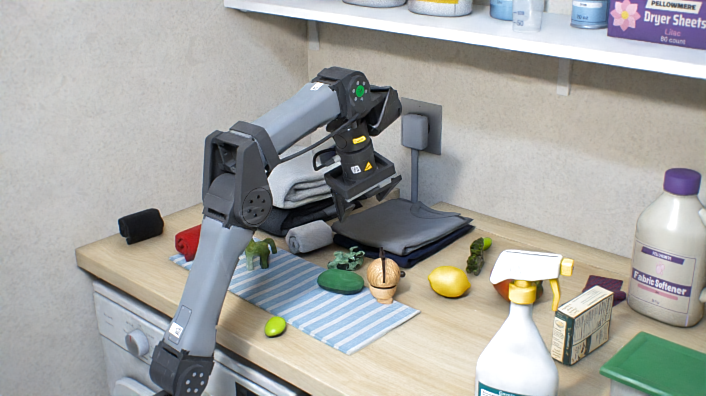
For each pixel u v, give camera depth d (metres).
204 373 1.175
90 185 1.663
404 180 1.931
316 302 1.442
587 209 1.621
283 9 1.676
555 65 1.577
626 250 1.589
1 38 1.458
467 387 1.206
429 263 1.580
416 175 1.867
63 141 1.595
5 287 1.580
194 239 1.579
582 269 1.546
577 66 1.546
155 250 1.654
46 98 1.548
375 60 1.883
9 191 1.538
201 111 1.827
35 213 1.589
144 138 1.732
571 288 1.479
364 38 1.886
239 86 1.890
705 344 1.302
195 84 1.796
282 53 1.964
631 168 1.532
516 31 1.381
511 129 1.687
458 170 1.812
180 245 1.589
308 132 1.231
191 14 1.744
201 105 1.823
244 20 1.854
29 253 1.600
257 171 1.147
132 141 1.712
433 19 1.506
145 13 1.661
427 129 1.820
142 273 1.562
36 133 1.550
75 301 1.704
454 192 1.838
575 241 1.661
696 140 1.434
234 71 1.869
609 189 1.576
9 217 1.551
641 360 1.046
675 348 1.068
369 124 1.328
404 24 1.476
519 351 1.033
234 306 1.439
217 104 1.855
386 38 1.842
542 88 1.611
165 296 1.477
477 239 1.559
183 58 1.756
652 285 1.353
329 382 1.224
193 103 1.805
